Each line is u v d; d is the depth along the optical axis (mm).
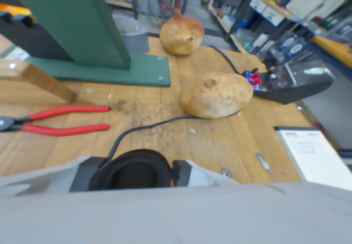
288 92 220
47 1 100
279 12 1353
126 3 2063
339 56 848
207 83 117
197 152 158
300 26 1422
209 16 3196
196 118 185
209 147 166
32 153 117
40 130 120
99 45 145
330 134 1267
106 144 137
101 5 115
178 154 150
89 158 57
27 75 102
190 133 171
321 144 210
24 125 123
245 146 181
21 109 137
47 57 167
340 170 187
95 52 155
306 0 1408
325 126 1311
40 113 129
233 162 162
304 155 187
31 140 123
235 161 163
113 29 140
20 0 99
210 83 118
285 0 1444
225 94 117
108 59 169
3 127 116
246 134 194
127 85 193
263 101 256
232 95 116
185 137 166
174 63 257
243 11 1970
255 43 2066
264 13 1547
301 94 218
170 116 179
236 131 193
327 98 1295
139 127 152
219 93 118
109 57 165
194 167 68
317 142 211
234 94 116
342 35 1187
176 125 173
